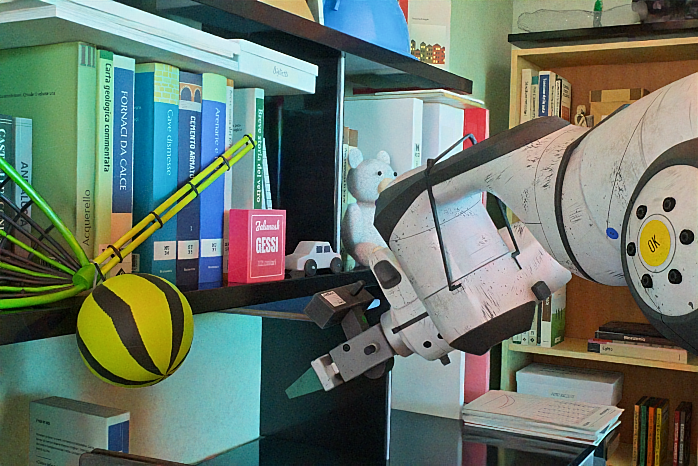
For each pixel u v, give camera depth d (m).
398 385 1.930
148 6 1.024
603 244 0.520
